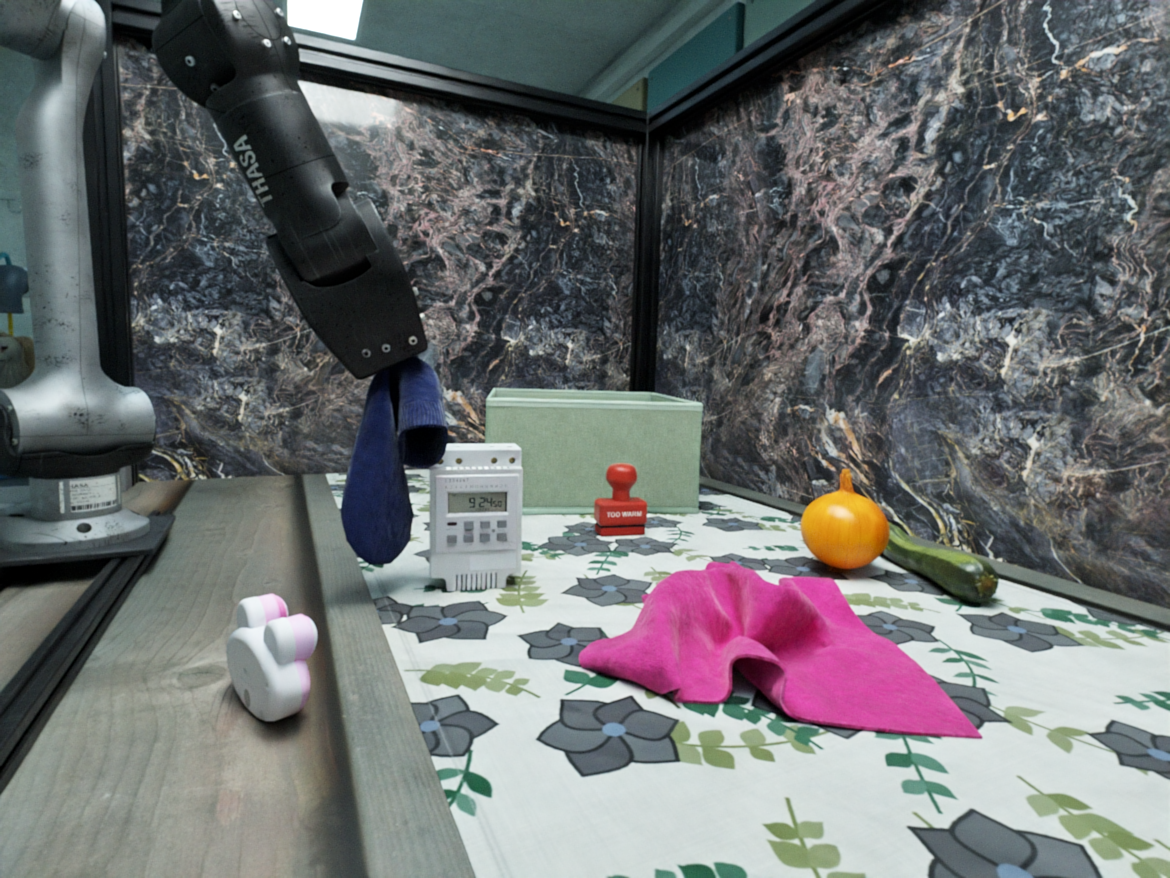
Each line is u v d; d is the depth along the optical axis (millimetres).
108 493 587
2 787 286
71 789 290
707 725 354
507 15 2637
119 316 920
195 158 972
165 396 987
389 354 500
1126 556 584
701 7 2291
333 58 1003
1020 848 268
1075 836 276
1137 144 570
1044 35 637
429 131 1112
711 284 1138
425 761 318
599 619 498
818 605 510
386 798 290
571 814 281
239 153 450
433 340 1152
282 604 379
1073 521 623
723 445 1116
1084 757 334
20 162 547
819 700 372
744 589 448
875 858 261
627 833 271
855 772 316
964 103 713
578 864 253
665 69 2543
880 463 823
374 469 504
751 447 1049
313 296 469
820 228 906
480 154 1154
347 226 465
